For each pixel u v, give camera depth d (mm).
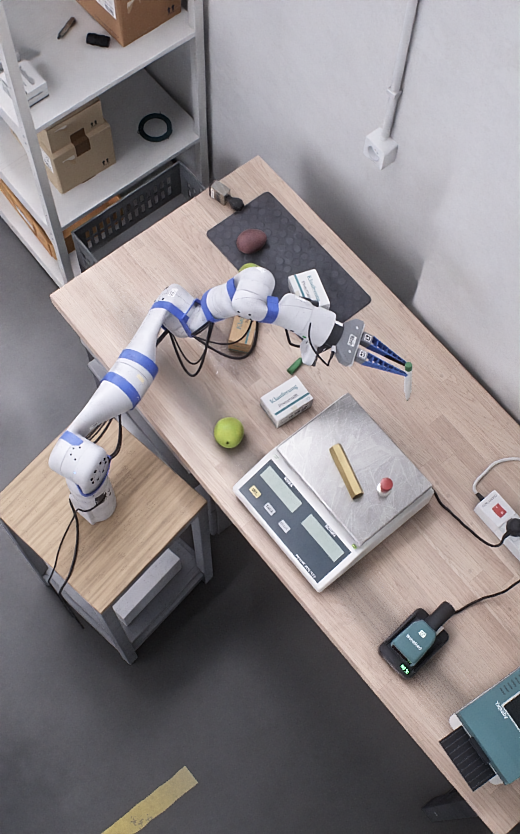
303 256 2560
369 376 2442
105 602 2345
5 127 3183
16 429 3302
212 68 2920
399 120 2302
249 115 2912
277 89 2682
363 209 2700
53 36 2739
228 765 2917
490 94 1786
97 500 2286
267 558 2271
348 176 2657
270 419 2396
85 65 2701
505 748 1974
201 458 2358
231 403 2410
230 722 2964
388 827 2855
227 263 2553
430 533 2297
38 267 3531
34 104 2640
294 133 2756
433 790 2895
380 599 2238
